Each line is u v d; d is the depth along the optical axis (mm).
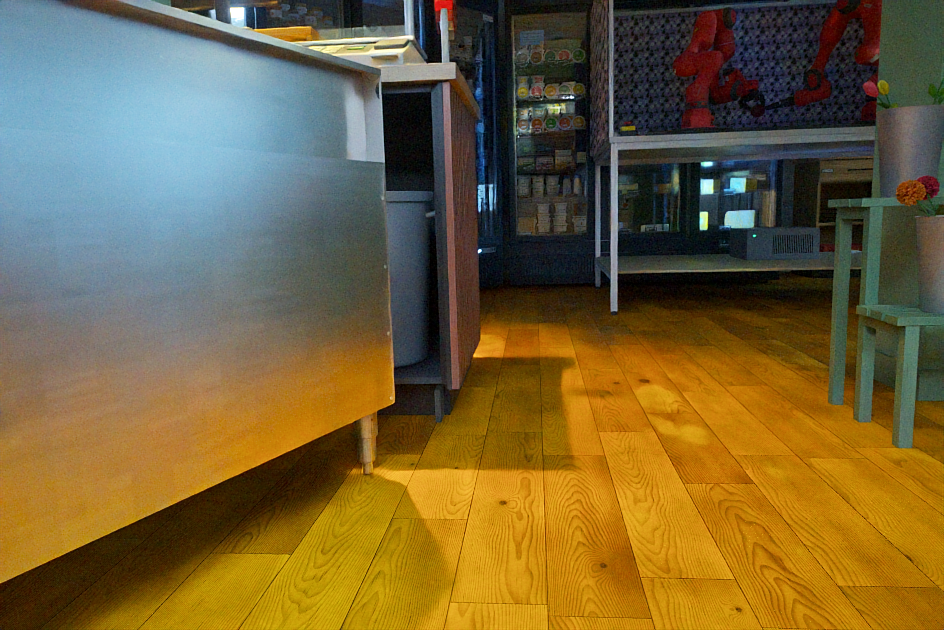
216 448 1058
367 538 1206
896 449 1564
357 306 1362
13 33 812
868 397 1752
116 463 908
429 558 1129
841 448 1580
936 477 1399
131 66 949
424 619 959
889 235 2099
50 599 1039
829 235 5559
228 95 1103
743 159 4662
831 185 5503
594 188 4921
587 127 4865
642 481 1423
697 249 4927
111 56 923
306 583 1063
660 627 925
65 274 837
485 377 2364
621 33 4684
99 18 905
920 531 1173
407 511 1311
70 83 875
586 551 1137
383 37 1916
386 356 1459
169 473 983
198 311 1017
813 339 2860
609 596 1003
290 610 991
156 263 950
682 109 4717
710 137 3480
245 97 1135
